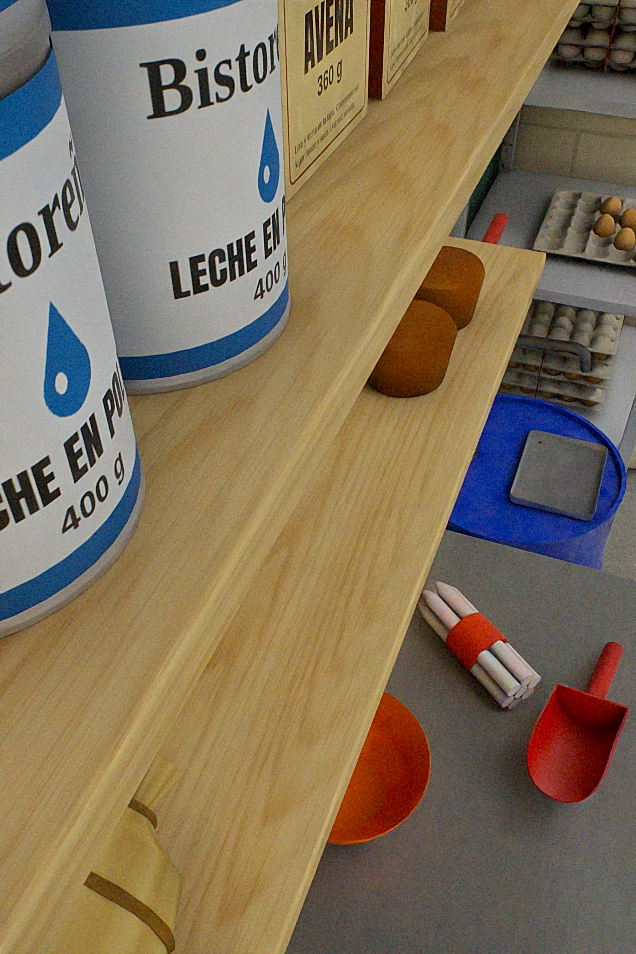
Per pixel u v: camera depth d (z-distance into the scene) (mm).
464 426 730
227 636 576
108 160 227
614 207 1909
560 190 2018
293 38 340
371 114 450
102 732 193
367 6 409
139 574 226
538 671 1115
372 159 410
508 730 1054
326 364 292
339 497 670
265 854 471
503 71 494
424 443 715
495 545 1273
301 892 458
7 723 195
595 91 1498
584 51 1562
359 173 399
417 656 1133
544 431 1687
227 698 542
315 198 381
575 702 1046
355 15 397
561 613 1182
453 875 930
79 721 195
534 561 1250
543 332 1969
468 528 1489
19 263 164
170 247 248
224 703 539
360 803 984
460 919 898
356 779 1005
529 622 1171
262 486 249
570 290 1741
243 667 558
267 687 547
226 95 231
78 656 208
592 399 2017
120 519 227
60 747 190
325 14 364
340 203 377
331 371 289
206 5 213
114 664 206
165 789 447
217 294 266
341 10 380
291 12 333
